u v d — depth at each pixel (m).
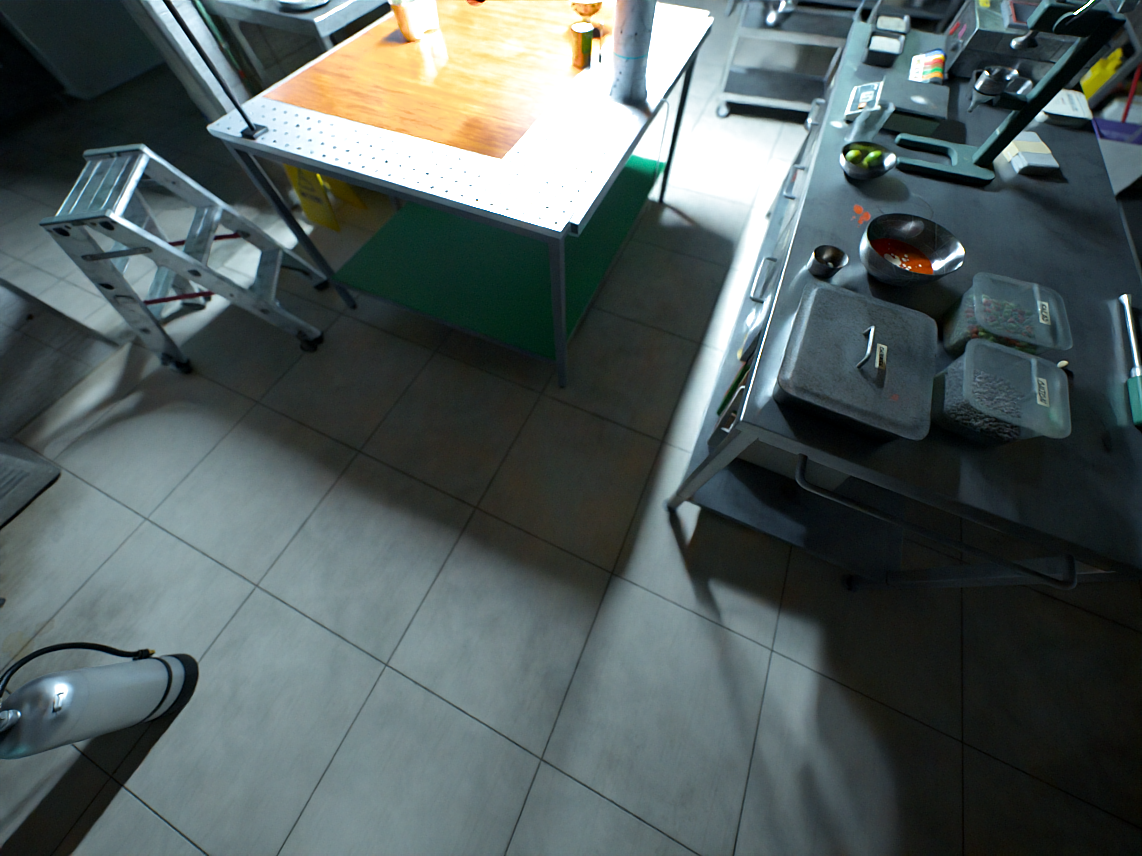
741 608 1.381
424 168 1.150
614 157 1.175
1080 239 0.991
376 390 1.812
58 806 1.149
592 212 1.112
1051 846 1.098
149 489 1.597
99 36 2.938
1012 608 1.376
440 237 1.965
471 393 1.801
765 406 0.771
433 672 1.298
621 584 1.420
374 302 2.066
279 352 1.917
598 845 1.104
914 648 1.322
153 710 1.161
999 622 1.356
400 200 2.467
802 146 1.990
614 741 1.211
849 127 1.240
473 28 1.601
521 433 1.705
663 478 1.606
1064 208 1.049
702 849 1.099
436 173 1.138
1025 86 1.295
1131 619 1.358
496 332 1.679
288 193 2.380
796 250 0.979
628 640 1.338
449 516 1.538
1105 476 0.701
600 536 1.499
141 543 1.497
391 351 1.916
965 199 1.069
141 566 1.458
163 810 1.144
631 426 1.718
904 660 1.306
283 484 1.603
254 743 1.214
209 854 1.100
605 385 1.817
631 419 1.734
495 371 1.857
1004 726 1.223
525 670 1.299
